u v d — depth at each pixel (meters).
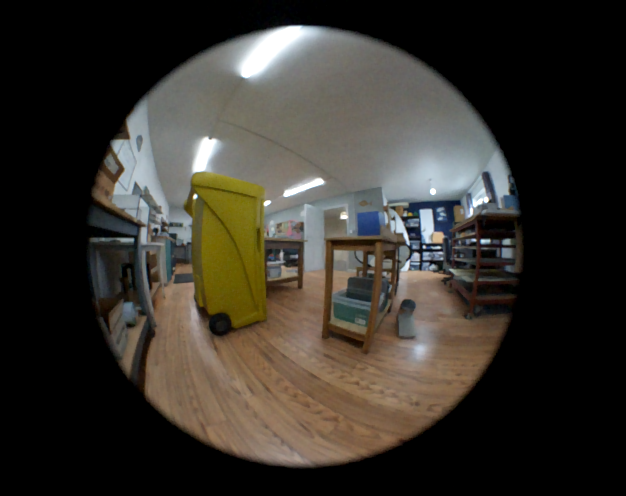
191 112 0.808
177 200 3.568
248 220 1.126
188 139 1.256
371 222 0.769
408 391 0.317
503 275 0.455
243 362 0.635
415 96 0.583
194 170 2.166
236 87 0.696
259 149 1.955
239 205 1.049
